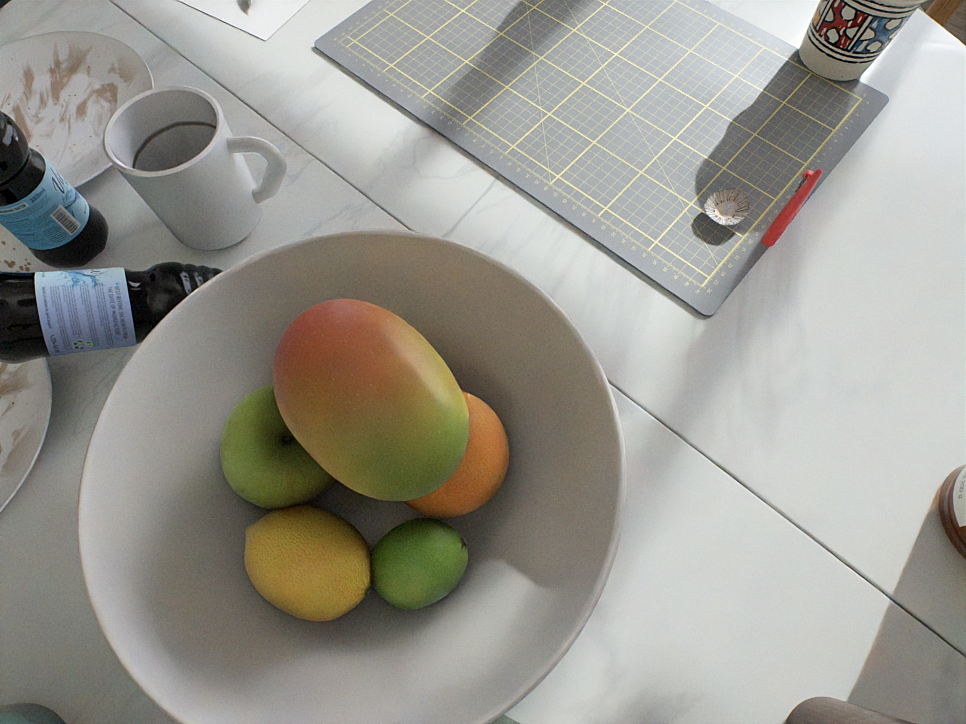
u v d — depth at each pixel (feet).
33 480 1.357
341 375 0.922
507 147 1.716
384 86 1.818
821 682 1.176
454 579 1.095
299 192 1.674
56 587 1.264
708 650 1.201
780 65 1.834
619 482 1.027
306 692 1.027
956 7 3.191
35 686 1.190
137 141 1.454
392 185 1.679
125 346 1.354
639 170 1.677
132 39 1.931
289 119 1.783
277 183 1.509
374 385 0.909
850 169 1.682
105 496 1.063
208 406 1.256
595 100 1.785
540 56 1.861
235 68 1.872
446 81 1.823
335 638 1.116
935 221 1.609
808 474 1.340
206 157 1.336
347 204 1.655
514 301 1.233
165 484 1.172
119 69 1.827
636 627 1.220
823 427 1.383
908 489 1.324
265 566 1.054
